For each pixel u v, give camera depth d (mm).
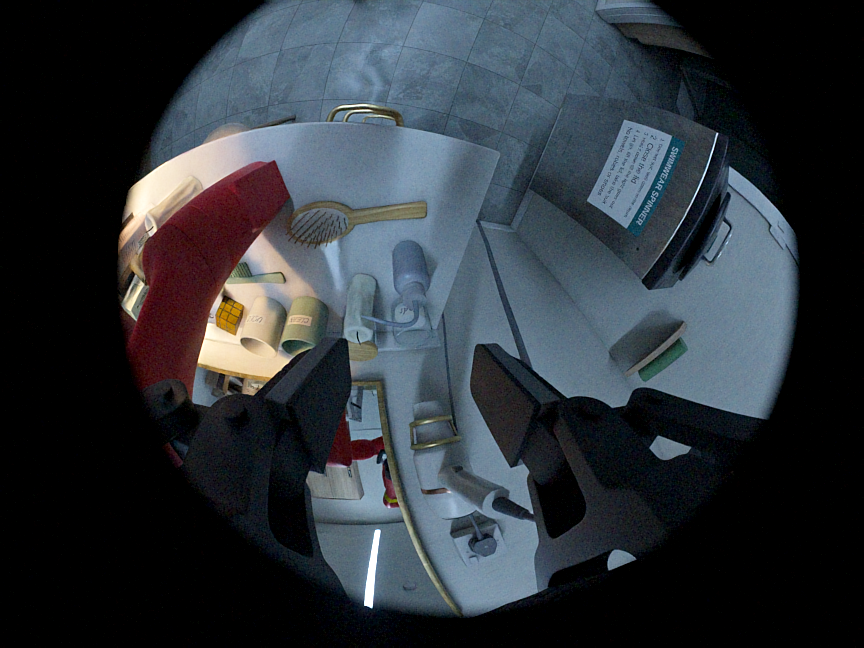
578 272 832
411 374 420
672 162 194
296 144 157
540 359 550
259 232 154
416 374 424
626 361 570
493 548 114
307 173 189
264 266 246
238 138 105
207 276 69
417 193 262
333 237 254
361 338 278
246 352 285
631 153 278
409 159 225
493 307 670
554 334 649
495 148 910
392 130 192
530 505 221
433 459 212
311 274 294
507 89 678
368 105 211
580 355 600
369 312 291
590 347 644
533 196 1101
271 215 158
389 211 257
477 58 538
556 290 877
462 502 162
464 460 223
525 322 656
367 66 461
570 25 337
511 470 290
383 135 193
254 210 127
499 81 642
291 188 192
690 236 194
